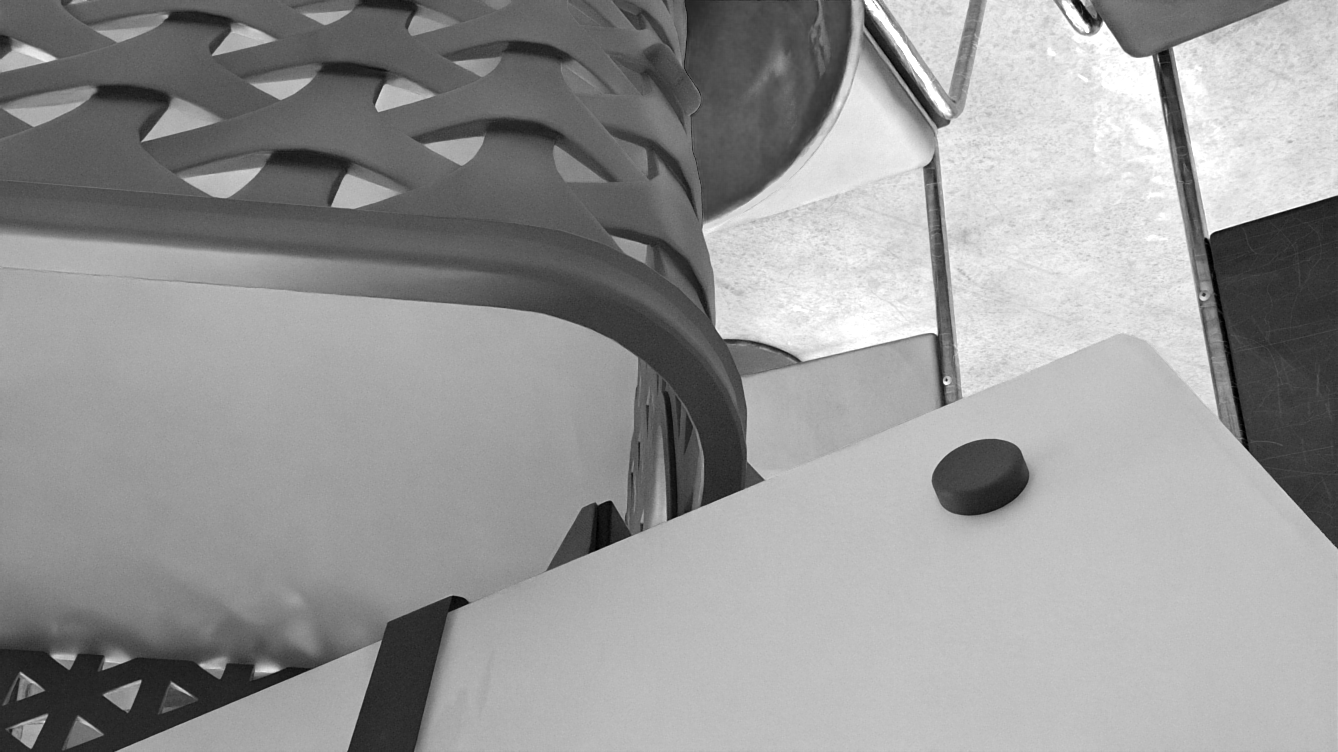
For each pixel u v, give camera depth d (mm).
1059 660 62
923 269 2010
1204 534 65
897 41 997
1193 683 57
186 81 115
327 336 230
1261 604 60
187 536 264
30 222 90
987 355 2220
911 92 1062
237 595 276
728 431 101
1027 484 76
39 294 224
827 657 70
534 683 81
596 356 232
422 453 248
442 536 264
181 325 228
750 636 75
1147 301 2008
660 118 132
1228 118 1618
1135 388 79
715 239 2010
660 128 130
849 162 1097
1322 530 821
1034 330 2127
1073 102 1629
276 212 94
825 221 1929
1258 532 64
